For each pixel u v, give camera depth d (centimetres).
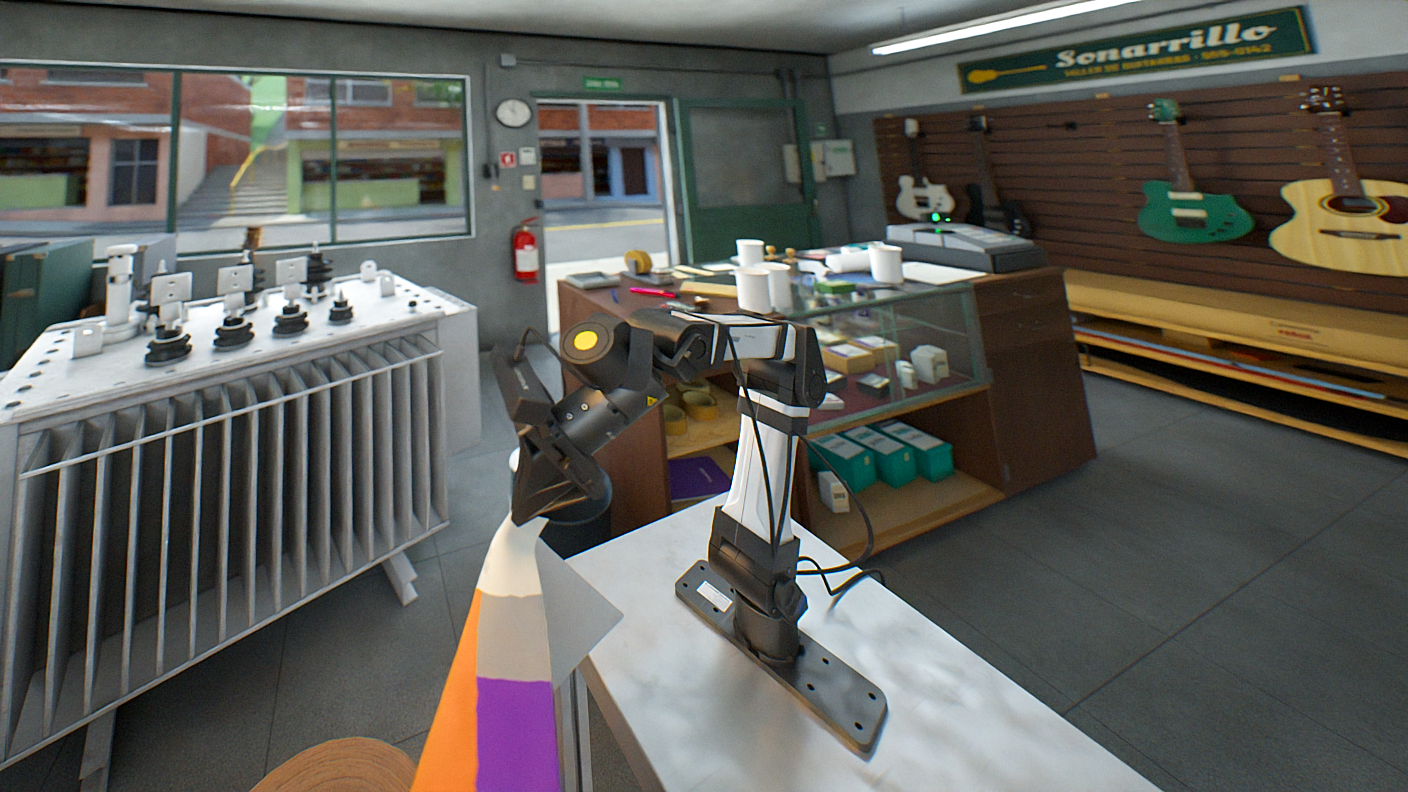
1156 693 94.8
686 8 261.9
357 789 53.5
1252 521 137.3
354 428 121.7
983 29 233.0
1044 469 149.5
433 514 136.4
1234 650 102.5
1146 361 223.7
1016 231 272.5
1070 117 260.6
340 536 112.0
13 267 180.1
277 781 54.4
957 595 116.7
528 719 33.4
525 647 35.8
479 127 292.1
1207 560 124.8
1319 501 144.3
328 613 116.2
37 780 85.6
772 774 40.1
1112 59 247.7
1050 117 268.1
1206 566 123.0
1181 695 94.3
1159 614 110.7
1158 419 189.7
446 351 153.7
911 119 334.9
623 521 126.4
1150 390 212.3
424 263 270.5
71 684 90.4
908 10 275.9
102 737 87.6
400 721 93.2
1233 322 188.8
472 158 288.0
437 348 128.2
